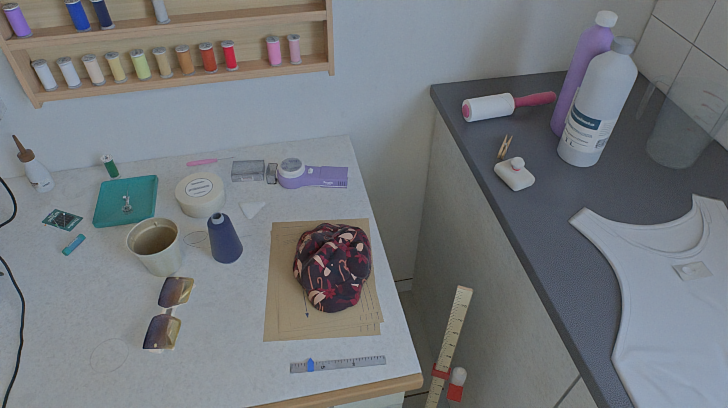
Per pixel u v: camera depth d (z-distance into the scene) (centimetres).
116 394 74.5
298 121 115.0
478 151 97.8
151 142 110.3
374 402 88.4
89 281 89.0
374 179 134.3
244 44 97.7
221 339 81.4
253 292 88.0
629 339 68.6
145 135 108.7
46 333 81.5
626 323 70.2
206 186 100.6
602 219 85.0
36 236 96.3
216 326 83.1
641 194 89.8
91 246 94.8
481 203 101.6
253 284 89.2
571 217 85.4
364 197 105.2
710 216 85.4
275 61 97.7
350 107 115.3
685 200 88.9
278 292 88.0
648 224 84.6
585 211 86.3
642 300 73.1
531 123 104.7
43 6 84.3
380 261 93.2
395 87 113.9
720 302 72.9
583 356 67.2
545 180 92.1
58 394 74.3
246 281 89.6
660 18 111.1
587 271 77.4
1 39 81.6
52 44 84.2
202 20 87.4
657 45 113.3
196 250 94.5
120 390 75.0
